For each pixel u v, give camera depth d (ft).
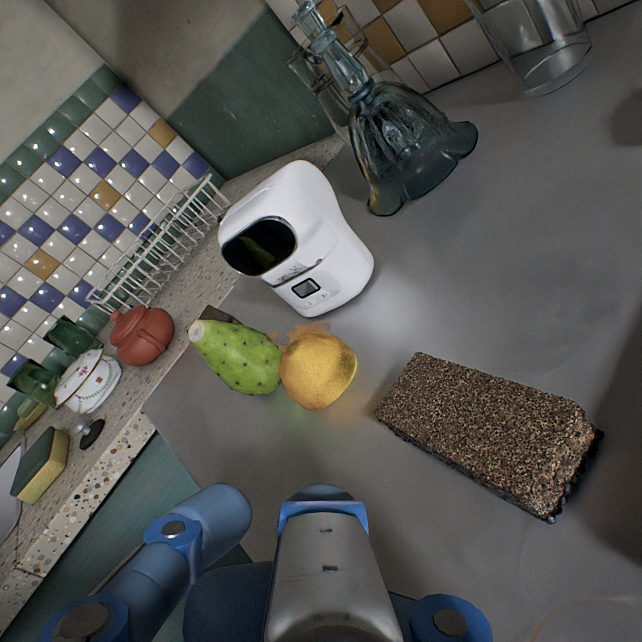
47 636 0.317
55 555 1.729
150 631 0.355
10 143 3.079
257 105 2.664
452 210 1.173
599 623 0.480
